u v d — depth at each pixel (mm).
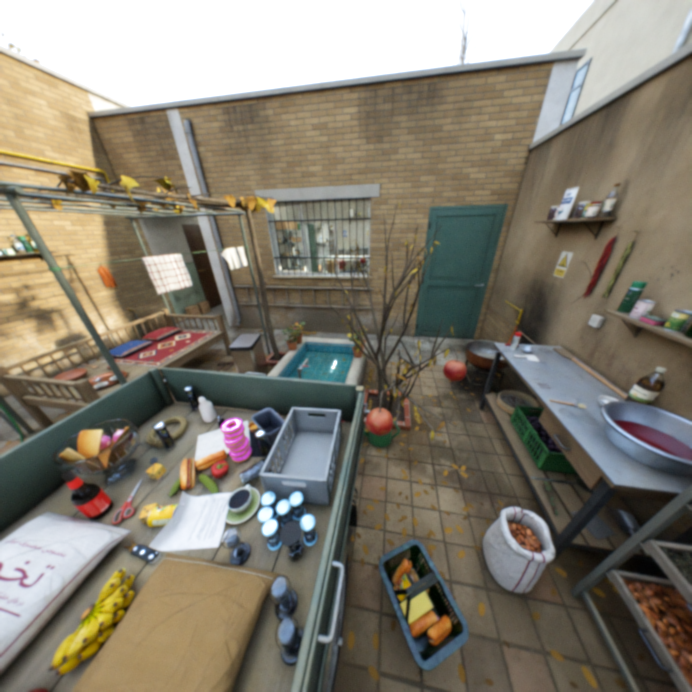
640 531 996
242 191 3840
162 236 4960
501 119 2937
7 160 2945
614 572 1100
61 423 1164
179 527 1008
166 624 661
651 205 1536
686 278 1327
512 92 2814
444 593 1183
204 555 920
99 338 1615
